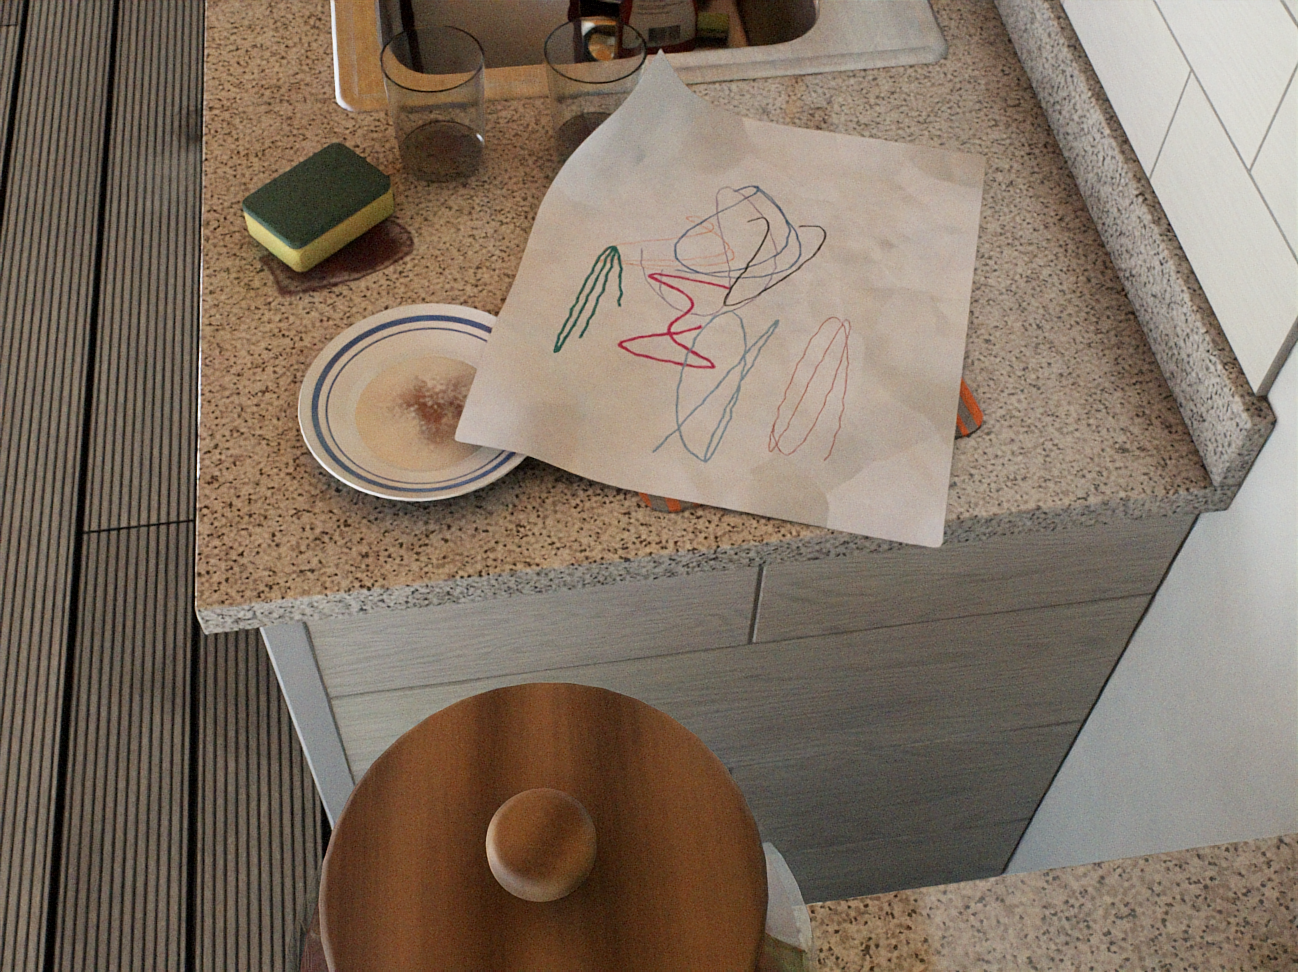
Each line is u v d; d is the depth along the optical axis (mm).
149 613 1994
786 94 1253
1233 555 1056
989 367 1088
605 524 1002
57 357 2241
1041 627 1197
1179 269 1051
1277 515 992
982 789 1445
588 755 428
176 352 2252
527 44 1430
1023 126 1237
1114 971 807
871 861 1552
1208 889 835
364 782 425
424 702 1141
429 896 403
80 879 1784
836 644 1168
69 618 1988
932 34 1295
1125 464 1040
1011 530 1033
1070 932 819
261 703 1921
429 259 1137
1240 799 1087
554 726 434
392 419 1043
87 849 1806
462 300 1114
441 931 398
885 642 1177
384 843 413
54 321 2281
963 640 1195
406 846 412
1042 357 1094
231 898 1775
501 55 1438
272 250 1131
